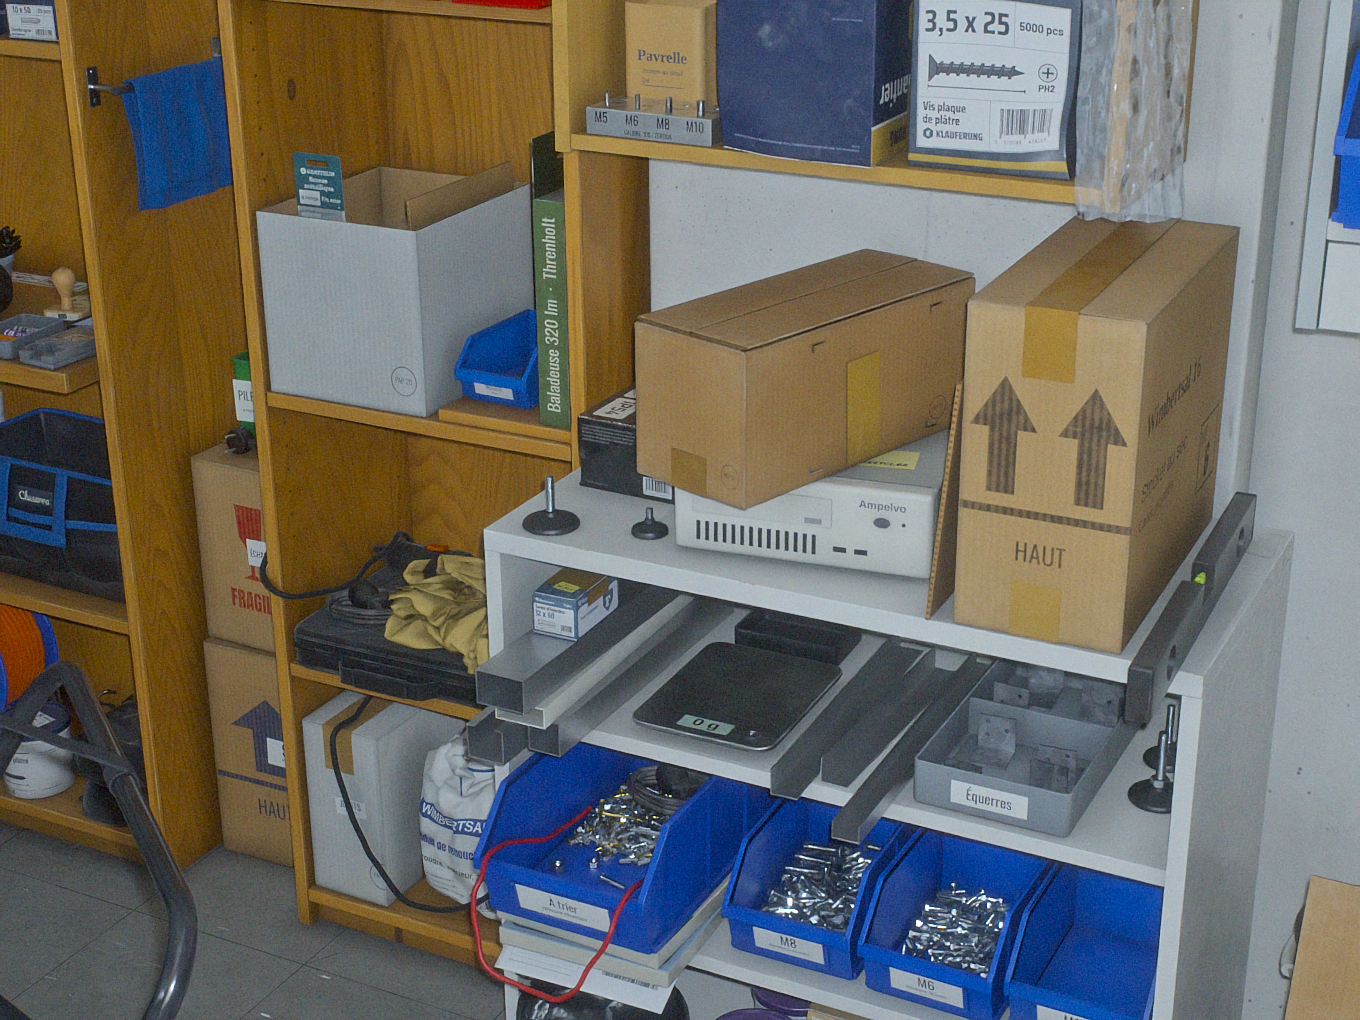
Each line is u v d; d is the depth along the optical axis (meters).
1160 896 2.296
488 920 2.870
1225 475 2.242
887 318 2.114
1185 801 1.962
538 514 2.249
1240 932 2.338
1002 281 1.949
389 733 2.828
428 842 2.862
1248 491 2.320
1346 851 2.413
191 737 3.070
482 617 2.633
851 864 2.424
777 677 2.357
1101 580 1.930
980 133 2.007
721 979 2.718
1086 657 1.958
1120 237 2.084
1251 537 2.190
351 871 2.909
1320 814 2.412
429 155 2.798
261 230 2.587
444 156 2.788
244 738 3.058
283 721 2.853
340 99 2.709
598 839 2.435
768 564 2.149
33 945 2.930
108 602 2.997
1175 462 2.027
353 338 2.580
